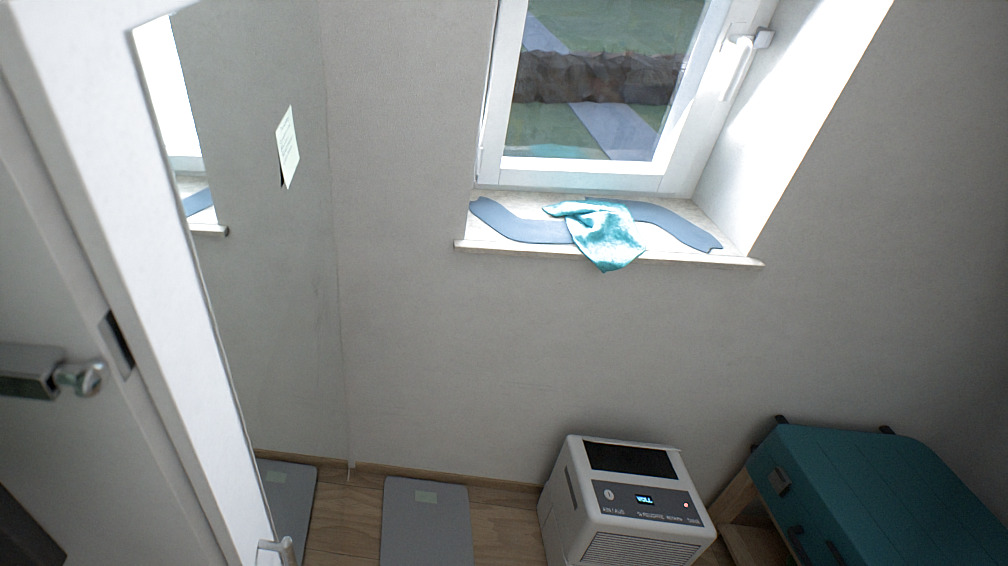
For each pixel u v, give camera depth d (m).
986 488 1.037
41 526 0.455
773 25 0.885
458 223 0.986
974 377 1.024
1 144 0.200
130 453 0.340
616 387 1.204
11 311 0.262
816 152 0.800
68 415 0.321
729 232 0.984
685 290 1.001
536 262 1.015
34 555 0.445
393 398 1.365
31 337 0.274
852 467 1.043
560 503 1.274
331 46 0.815
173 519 0.399
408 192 0.961
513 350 1.180
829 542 0.966
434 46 0.790
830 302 0.967
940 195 0.812
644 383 1.181
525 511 1.494
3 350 0.274
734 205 0.972
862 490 1.003
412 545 1.405
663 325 1.065
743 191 0.948
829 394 1.113
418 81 0.828
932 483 1.011
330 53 0.822
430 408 1.367
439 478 1.566
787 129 0.844
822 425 1.176
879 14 0.685
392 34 0.789
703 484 1.389
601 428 1.307
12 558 0.451
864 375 1.065
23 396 0.269
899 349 1.010
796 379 1.101
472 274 1.059
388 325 1.193
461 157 0.899
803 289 0.958
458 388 1.296
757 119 0.917
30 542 0.439
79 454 0.353
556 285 1.043
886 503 0.980
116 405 0.305
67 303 0.251
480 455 1.469
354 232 1.039
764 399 1.153
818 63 0.785
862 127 0.767
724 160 1.008
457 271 1.061
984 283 0.894
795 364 1.075
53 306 0.254
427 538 1.419
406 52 0.803
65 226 0.239
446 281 1.082
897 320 0.969
